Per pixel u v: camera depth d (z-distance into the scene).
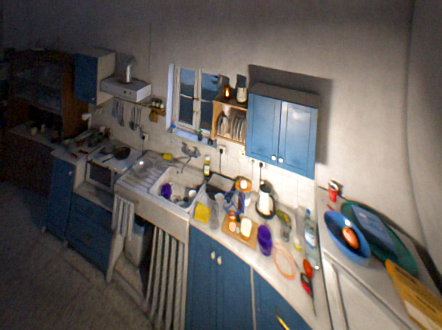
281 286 2.206
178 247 2.701
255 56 2.822
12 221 3.669
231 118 2.973
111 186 3.148
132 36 3.550
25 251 3.365
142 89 3.282
